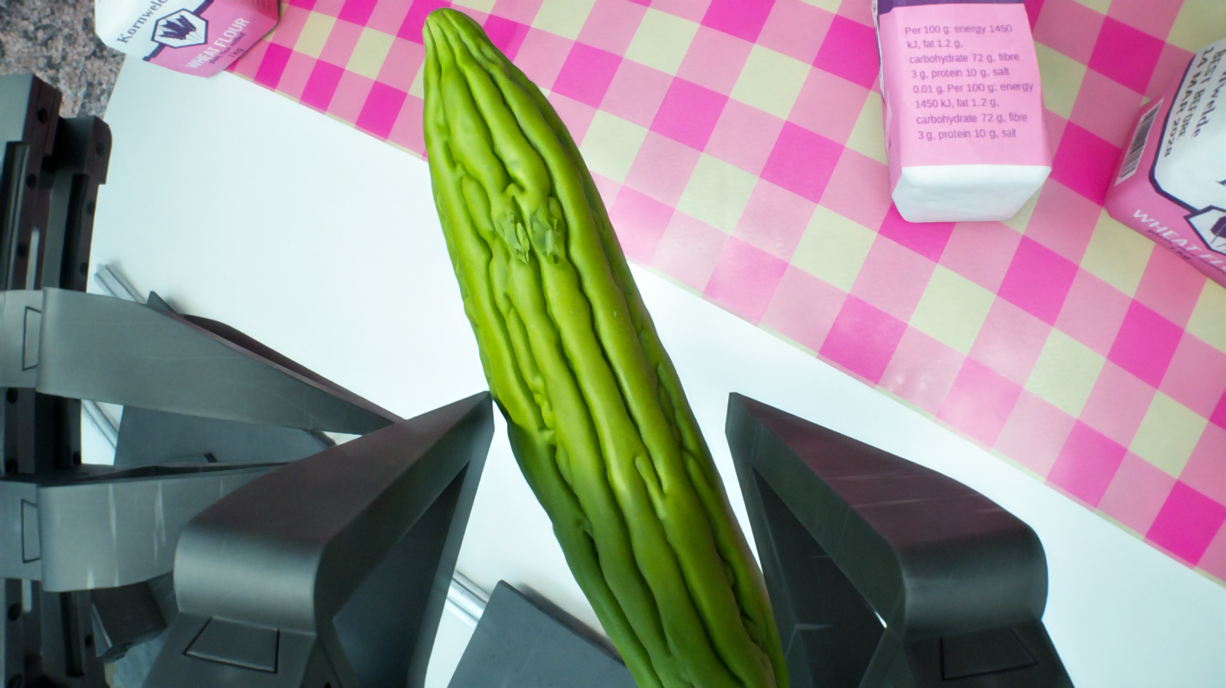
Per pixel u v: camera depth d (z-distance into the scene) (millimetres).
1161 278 321
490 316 132
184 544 70
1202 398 312
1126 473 329
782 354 406
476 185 131
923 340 375
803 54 396
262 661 65
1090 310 338
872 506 83
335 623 103
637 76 435
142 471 139
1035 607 69
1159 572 320
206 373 113
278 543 72
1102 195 333
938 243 371
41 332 100
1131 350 329
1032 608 69
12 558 102
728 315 417
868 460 100
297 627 69
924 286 375
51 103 117
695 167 422
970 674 64
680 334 428
